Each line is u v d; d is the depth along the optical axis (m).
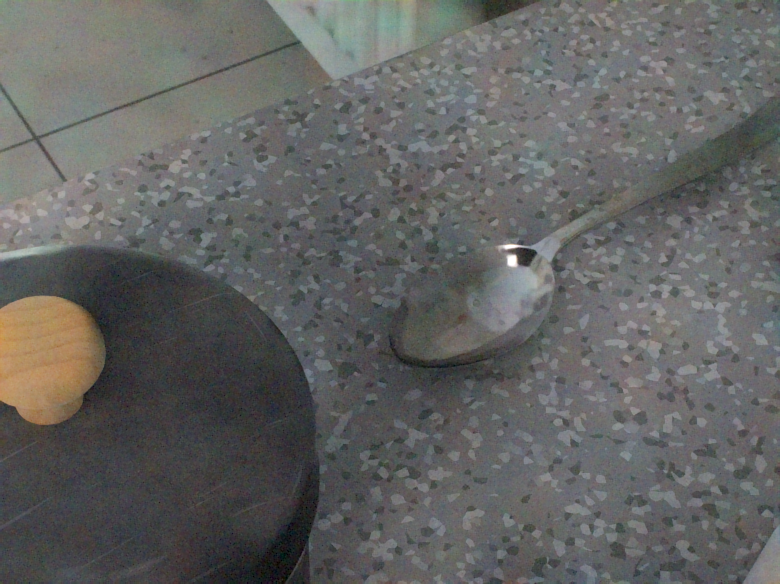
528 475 0.422
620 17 0.525
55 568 0.316
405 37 1.488
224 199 0.476
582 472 0.422
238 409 0.338
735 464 0.425
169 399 0.337
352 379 0.439
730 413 0.434
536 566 0.406
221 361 0.345
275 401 0.341
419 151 0.489
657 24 0.523
